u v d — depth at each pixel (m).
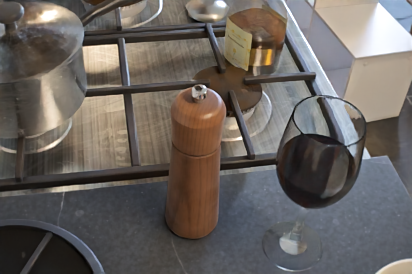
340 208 0.594
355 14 2.016
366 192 0.613
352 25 1.956
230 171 0.678
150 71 0.816
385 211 0.593
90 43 0.807
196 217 0.530
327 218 0.583
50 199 0.582
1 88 0.573
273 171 0.630
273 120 0.751
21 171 0.595
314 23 2.076
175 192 0.516
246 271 0.530
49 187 0.608
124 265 0.527
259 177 0.622
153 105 0.760
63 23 0.640
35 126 0.622
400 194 0.612
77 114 0.739
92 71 0.809
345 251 0.552
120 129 0.722
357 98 1.956
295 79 0.751
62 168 0.666
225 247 0.550
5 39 0.601
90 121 0.730
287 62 0.851
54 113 0.628
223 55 0.855
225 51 0.812
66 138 0.704
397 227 0.577
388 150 1.963
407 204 0.602
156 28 0.832
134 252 0.539
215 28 0.840
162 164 0.627
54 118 0.632
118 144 0.701
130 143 0.649
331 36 2.150
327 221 0.580
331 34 2.142
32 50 0.593
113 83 0.791
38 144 0.690
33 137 0.698
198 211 0.524
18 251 0.510
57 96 0.617
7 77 0.568
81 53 0.643
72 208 0.575
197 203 0.516
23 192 0.634
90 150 0.691
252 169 0.682
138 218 0.571
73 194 0.589
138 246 0.545
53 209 0.572
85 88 0.681
